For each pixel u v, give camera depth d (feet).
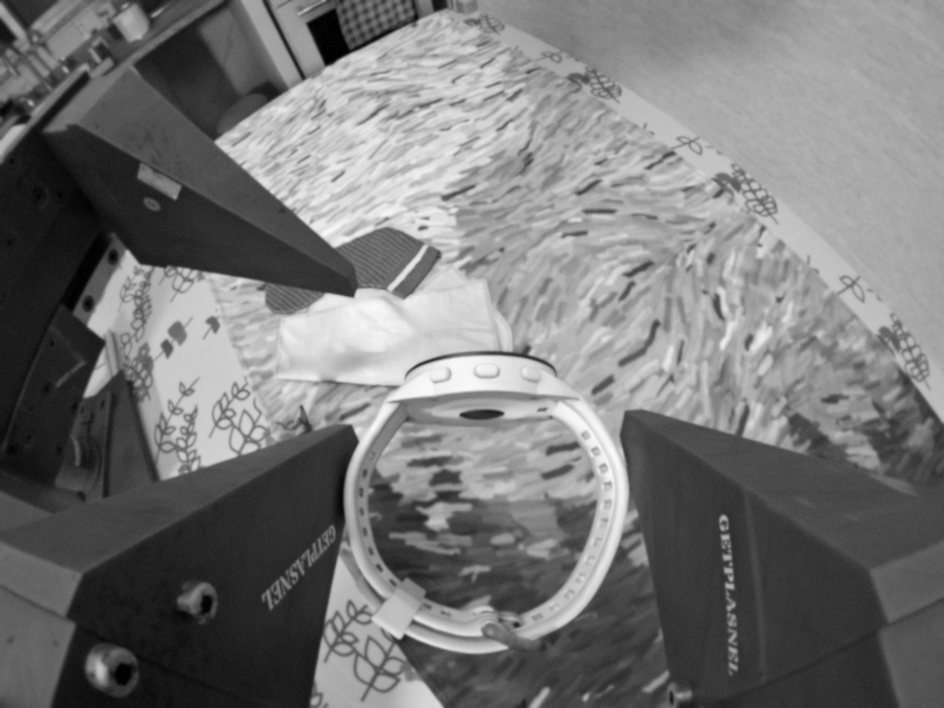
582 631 1.078
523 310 1.460
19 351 0.290
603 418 1.293
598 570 0.331
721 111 1.454
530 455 1.286
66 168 0.297
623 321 1.396
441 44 2.143
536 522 1.213
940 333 1.065
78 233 0.345
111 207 0.350
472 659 1.089
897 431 1.096
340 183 1.812
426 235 1.631
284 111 2.120
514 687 1.042
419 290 1.546
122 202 0.340
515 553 1.188
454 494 1.276
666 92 1.631
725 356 1.300
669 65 1.508
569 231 1.549
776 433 1.185
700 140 1.643
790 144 1.273
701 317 1.360
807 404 1.197
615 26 1.580
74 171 0.301
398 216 1.687
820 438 1.150
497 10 2.123
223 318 1.645
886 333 1.223
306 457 0.296
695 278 1.413
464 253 1.576
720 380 1.276
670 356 1.330
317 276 0.420
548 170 1.670
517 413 0.408
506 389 0.347
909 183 0.923
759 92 1.242
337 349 1.499
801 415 1.189
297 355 1.509
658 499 0.283
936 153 0.777
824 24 0.849
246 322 1.617
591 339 1.389
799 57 1.007
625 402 1.300
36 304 0.305
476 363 0.351
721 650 0.168
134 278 1.850
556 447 1.284
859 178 1.094
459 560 1.202
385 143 1.867
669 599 0.249
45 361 0.323
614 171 1.627
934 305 1.046
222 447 1.441
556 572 1.152
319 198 1.799
